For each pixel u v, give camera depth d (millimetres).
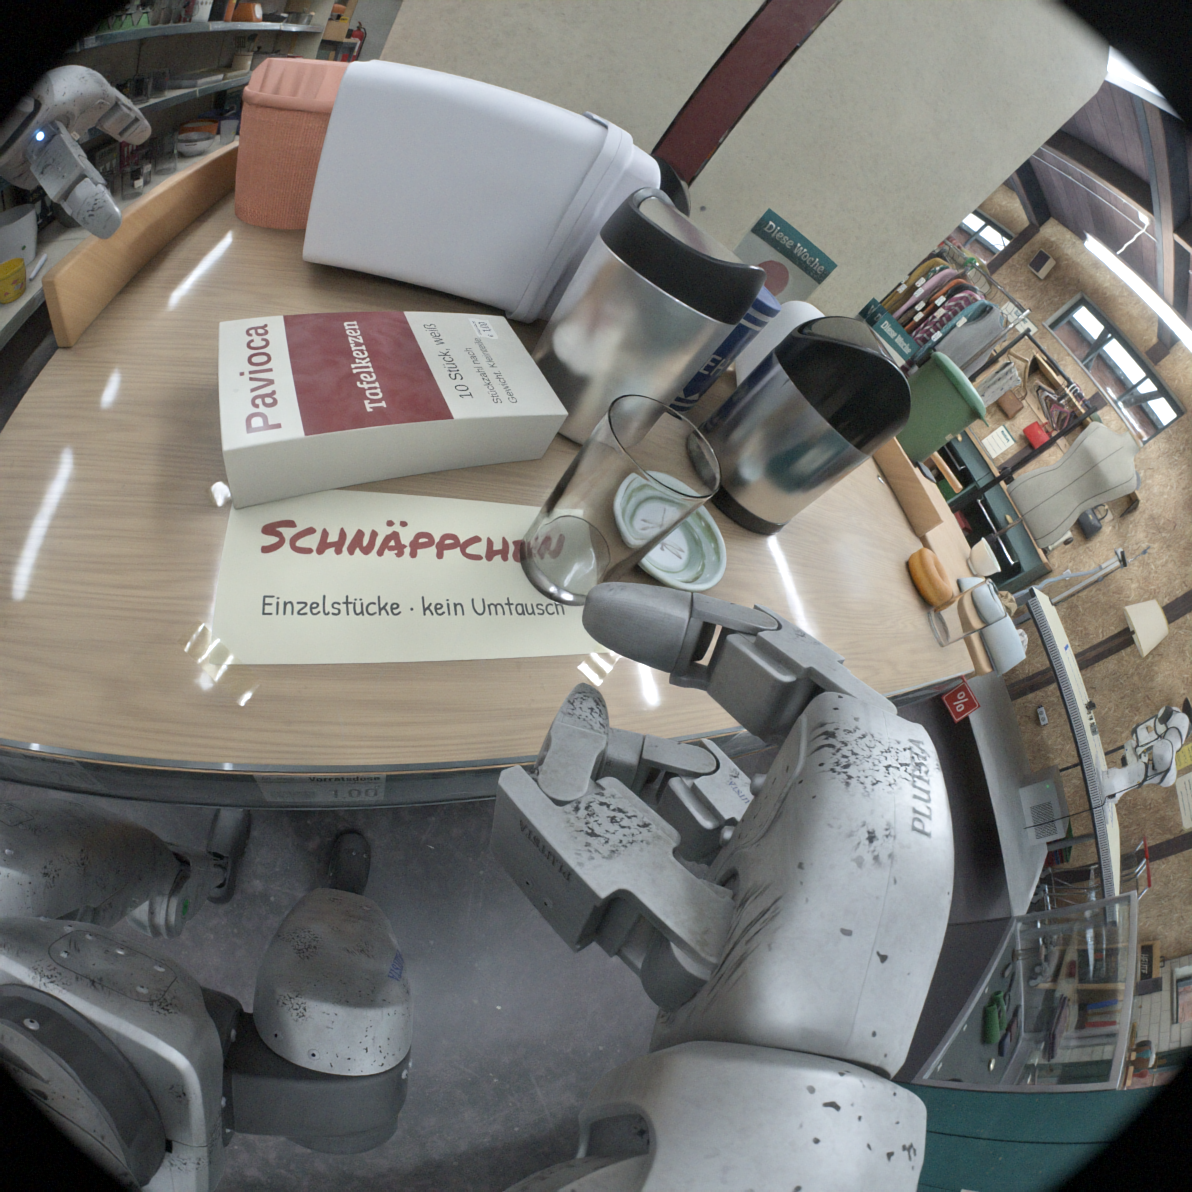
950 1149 267
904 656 465
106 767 118
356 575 212
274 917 570
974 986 758
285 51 1365
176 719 140
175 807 563
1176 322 913
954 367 689
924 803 64
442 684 210
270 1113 87
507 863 94
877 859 57
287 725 165
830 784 70
